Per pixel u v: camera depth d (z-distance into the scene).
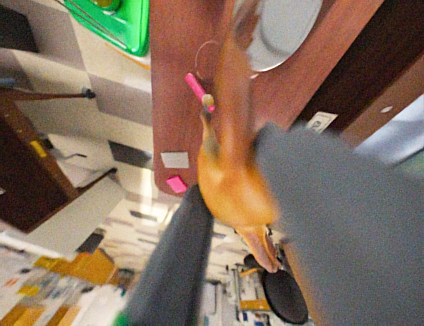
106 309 5.488
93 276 4.203
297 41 0.136
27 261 2.284
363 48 0.214
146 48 0.583
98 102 1.000
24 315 2.560
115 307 5.597
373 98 0.175
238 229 0.108
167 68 0.241
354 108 0.201
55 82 0.948
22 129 0.647
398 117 0.271
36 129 1.274
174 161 0.375
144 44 0.562
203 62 0.227
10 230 0.875
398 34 0.174
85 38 0.756
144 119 1.037
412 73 0.150
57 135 1.286
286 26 0.131
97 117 1.087
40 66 0.891
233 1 0.179
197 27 0.201
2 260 2.192
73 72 0.885
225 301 4.625
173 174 0.428
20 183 0.702
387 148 0.314
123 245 3.645
